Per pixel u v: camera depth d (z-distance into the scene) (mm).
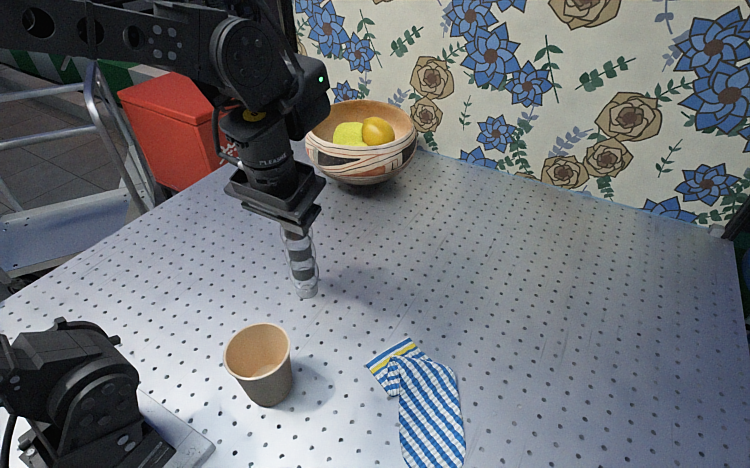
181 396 525
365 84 977
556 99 778
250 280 679
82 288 665
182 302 643
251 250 734
